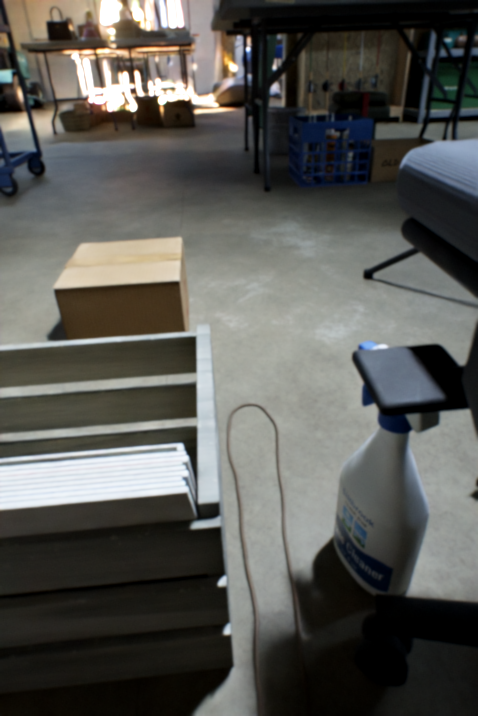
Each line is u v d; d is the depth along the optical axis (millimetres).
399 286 1226
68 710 439
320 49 4210
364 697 439
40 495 283
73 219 1894
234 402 830
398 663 422
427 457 699
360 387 854
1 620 380
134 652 425
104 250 1037
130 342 581
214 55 9532
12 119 6175
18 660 415
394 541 460
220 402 831
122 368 600
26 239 1688
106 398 624
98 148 3593
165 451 323
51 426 641
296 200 2027
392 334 1014
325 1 1759
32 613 378
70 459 319
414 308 1115
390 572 487
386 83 4403
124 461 305
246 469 691
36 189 2407
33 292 1278
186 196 2161
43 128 5033
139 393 624
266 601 521
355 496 483
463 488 647
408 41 2113
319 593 526
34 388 888
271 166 2715
